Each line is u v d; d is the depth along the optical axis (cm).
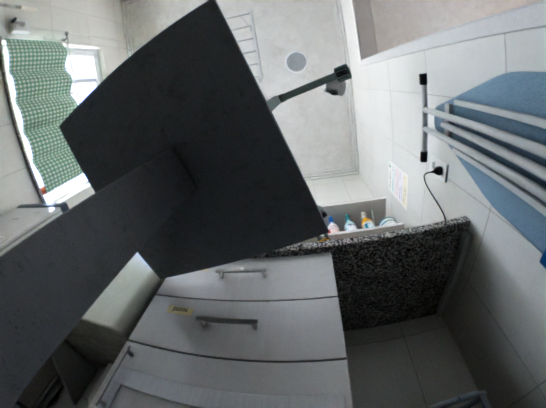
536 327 27.4
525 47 30.5
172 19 197.8
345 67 83.5
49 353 10.5
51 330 11.9
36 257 13.9
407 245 62.6
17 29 80.7
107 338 43.1
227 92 40.2
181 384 29.8
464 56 51.9
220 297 52.5
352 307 73.2
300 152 235.4
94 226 21.9
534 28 26.8
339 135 226.8
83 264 18.5
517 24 30.1
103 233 22.7
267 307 48.2
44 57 103.9
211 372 32.8
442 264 64.8
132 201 29.3
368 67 146.1
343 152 232.2
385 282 68.1
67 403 41.7
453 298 65.6
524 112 30.1
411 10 180.2
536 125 26.6
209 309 48.8
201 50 37.9
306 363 33.6
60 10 115.4
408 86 93.4
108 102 42.0
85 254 19.2
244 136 42.6
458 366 50.4
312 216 47.3
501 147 35.0
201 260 54.0
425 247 62.6
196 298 52.6
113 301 48.3
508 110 34.0
